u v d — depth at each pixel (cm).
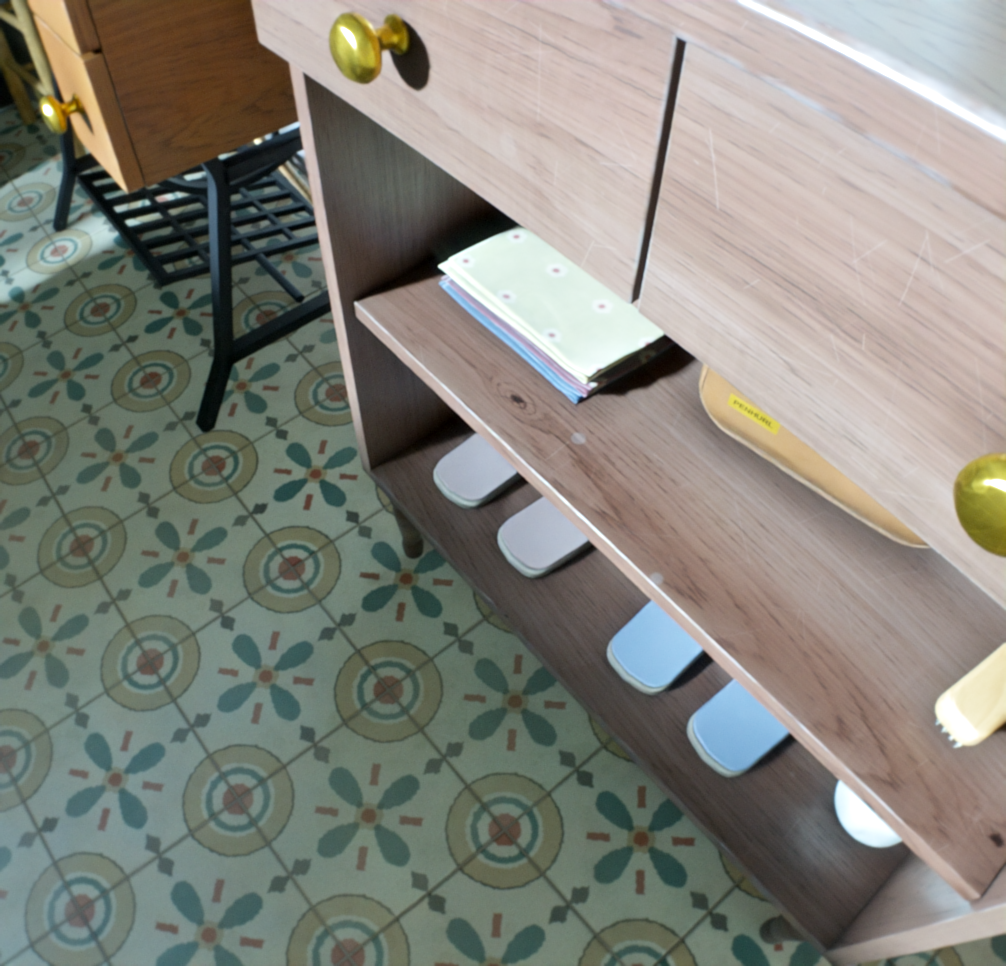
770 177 25.7
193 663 92.8
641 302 34.4
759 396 31.7
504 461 86.7
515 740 88.7
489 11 31.6
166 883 78.3
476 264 68.3
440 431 90.9
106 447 110.8
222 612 96.9
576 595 79.5
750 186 26.5
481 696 91.6
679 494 58.2
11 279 131.5
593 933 77.0
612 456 60.0
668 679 72.9
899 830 45.4
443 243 72.1
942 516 27.3
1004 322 21.7
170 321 125.5
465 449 87.5
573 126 31.7
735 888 79.5
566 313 65.1
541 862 81.1
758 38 21.8
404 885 79.4
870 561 55.2
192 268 110.8
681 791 68.5
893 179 22.2
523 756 87.7
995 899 40.1
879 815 46.3
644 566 54.7
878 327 25.4
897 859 64.7
